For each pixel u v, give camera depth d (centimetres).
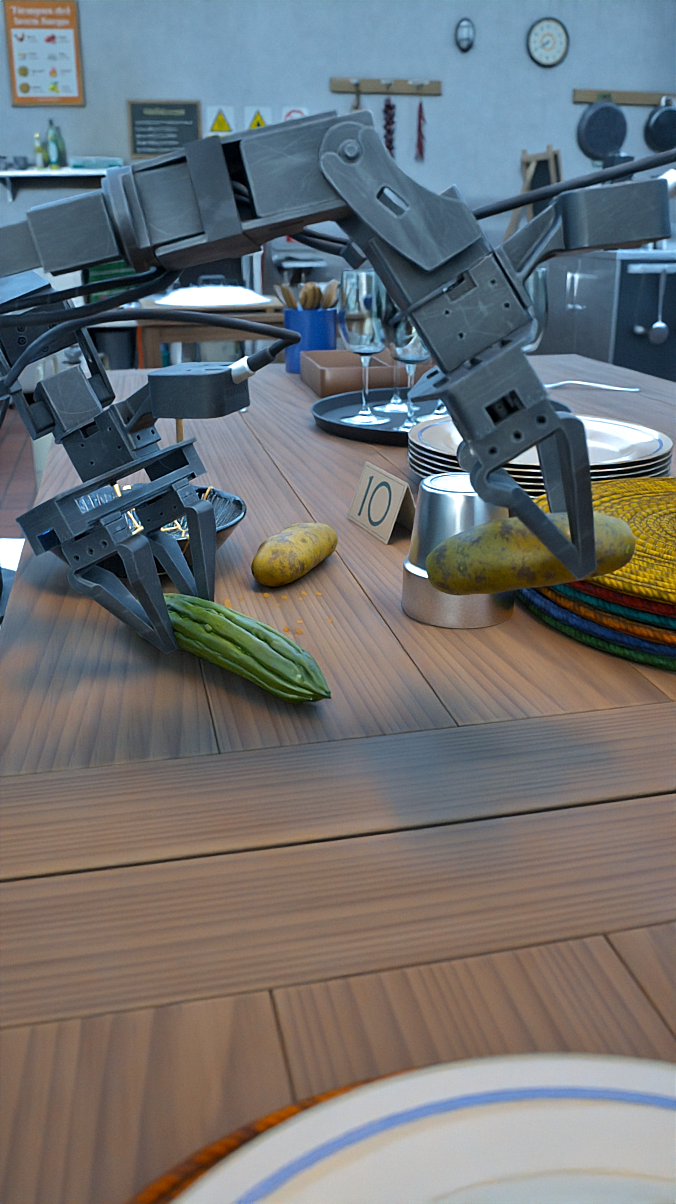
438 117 629.6
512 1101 26.8
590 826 44.1
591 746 50.9
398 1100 26.7
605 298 487.2
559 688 57.4
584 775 48.2
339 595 72.0
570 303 525.8
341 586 73.8
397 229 41.3
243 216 48.0
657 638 58.9
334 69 606.1
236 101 601.0
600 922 38.0
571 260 519.8
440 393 38.9
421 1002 34.1
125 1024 33.2
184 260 45.3
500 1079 27.3
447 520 64.3
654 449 95.2
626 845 42.7
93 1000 34.3
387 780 48.0
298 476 106.3
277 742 51.6
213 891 40.0
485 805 45.8
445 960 36.2
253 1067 31.5
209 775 48.5
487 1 610.1
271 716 54.4
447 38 613.2
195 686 58.0
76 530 53.8
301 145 40.8
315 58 601.5
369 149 40.5
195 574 63.6
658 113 650.8
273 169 40.9
